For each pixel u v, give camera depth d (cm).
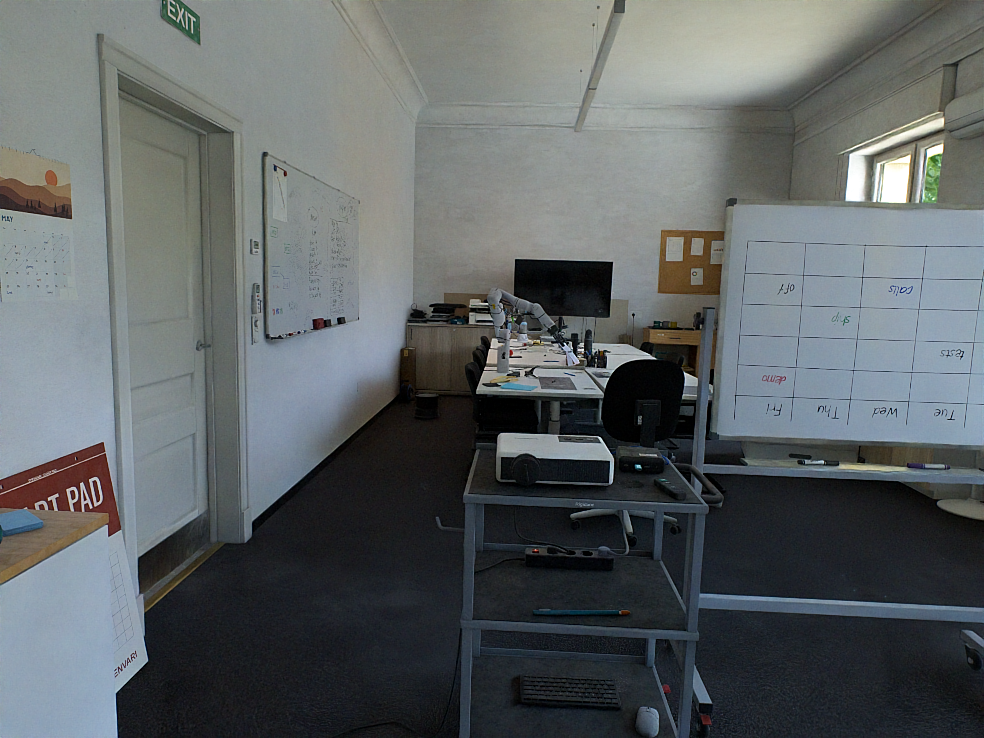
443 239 828.5
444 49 615.1
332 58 464.7
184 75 266.6
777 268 205.9
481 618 164.4
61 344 200.7
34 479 190.0
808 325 207.7
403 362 761.7
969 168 476.7
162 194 281.7
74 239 204.8
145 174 268.7
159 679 221.0
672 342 788.1
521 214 819.6
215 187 313.9
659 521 201.3
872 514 410.1
